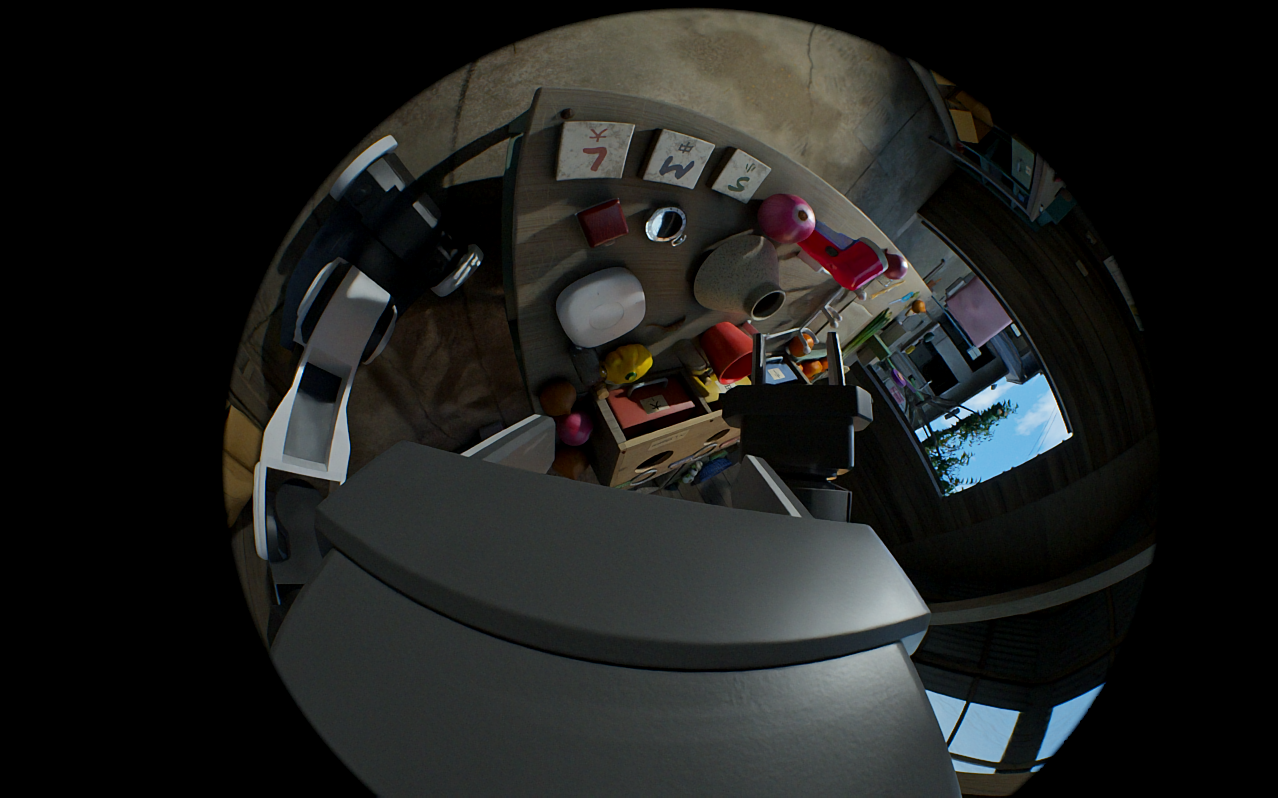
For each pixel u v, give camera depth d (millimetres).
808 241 289
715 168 172
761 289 306
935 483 1979
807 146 545
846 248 262
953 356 4991
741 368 546
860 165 645
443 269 402
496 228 506
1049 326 606
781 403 189
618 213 179
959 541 1806
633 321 330
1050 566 882
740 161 160
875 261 247
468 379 1012
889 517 2461
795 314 575
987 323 2192
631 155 131
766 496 81
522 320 258
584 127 81
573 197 152
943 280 2603
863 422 181
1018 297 746
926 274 2215
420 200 195
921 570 2237
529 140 75
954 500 1792
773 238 260
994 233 618
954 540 1854
